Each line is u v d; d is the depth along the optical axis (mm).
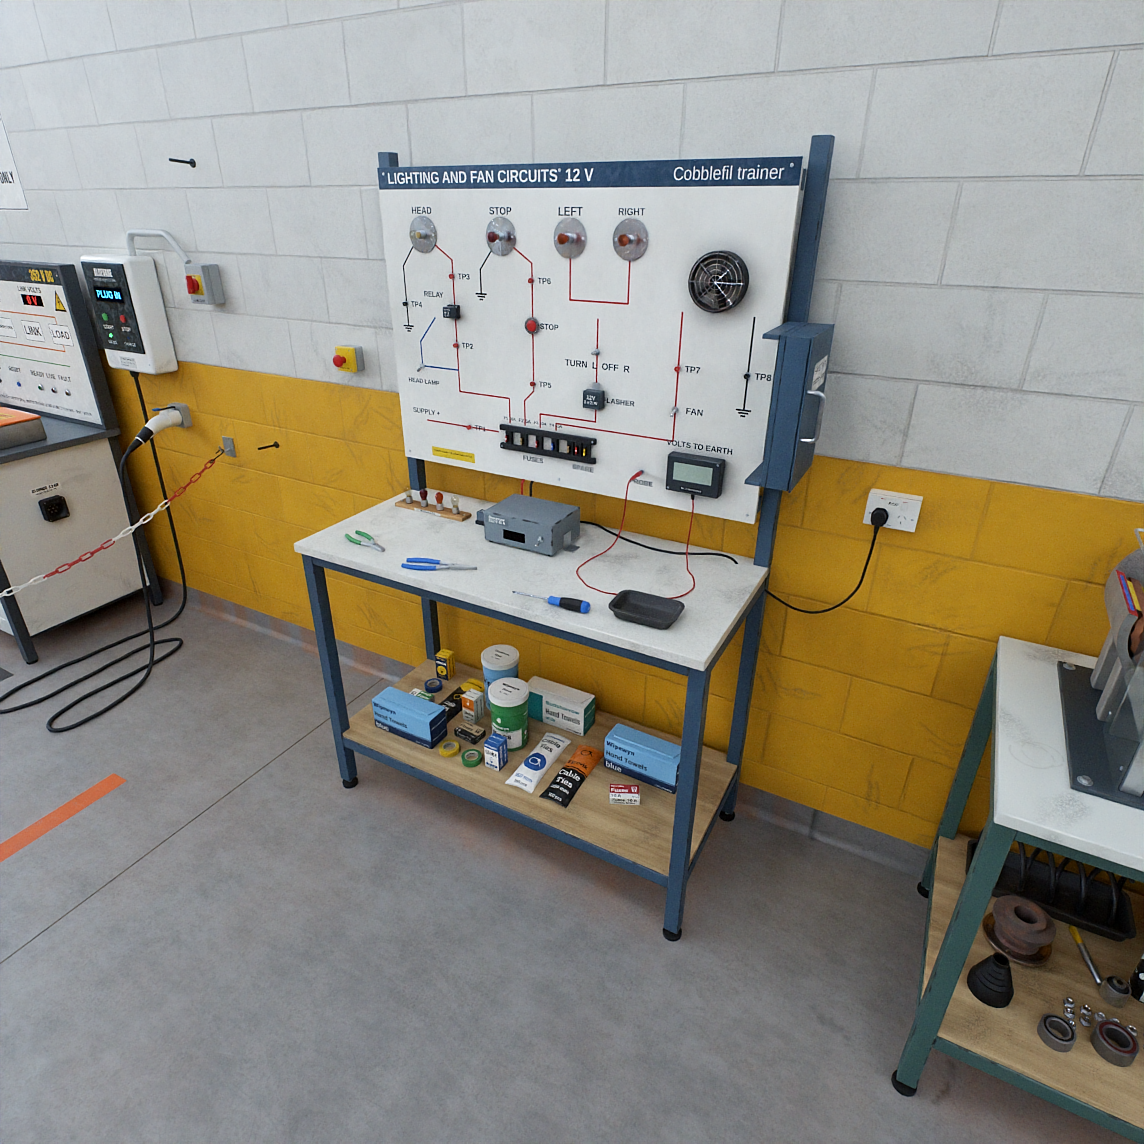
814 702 2059
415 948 1887
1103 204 1346
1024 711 1440
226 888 2050
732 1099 1570
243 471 2917
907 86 1417
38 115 2676
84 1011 1734
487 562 1899
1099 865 1173
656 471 1869
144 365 2771
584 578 1819
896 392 1641
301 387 2566
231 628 3320
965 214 1452
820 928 1946
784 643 2031
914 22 1375
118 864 2123
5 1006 1744
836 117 1493
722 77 1564
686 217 1589
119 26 2322
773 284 1556
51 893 2032
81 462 3051
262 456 2822
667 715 2341
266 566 3098
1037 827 1175
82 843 2193
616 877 2092
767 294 1570
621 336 1771
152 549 3502
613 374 1821
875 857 2156
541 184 1718
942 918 1712
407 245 1967
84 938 1908
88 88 2498
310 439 2650
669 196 1589
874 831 2131
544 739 2265
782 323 1701
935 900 1757
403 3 1841
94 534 3165
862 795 2102
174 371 2880
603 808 2022
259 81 2145
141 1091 1578
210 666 3044
